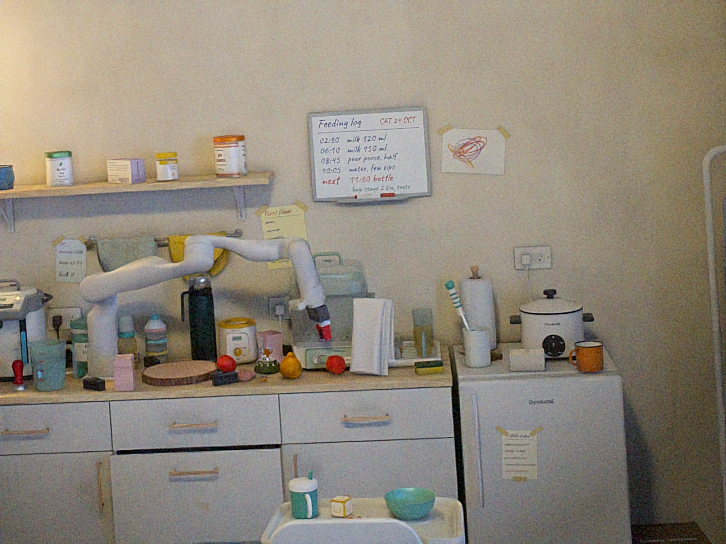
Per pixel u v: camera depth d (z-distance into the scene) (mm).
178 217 4936
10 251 4992
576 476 4323
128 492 4433
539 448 4331
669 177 4784
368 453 4419
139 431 4482
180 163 4932
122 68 4944
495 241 4840
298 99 4891
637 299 4802
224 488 4406
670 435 4801
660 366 4799
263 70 4900
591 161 4806
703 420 4790
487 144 4835
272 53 4896
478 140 4838
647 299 4799
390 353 4498
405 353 4723
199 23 4916
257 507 4398
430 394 4398
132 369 4511
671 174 4784
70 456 4504
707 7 4763
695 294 4784
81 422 4498
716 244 4775
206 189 4925
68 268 4973
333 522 2921
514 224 4833
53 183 4842
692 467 4796
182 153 4930
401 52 4856
